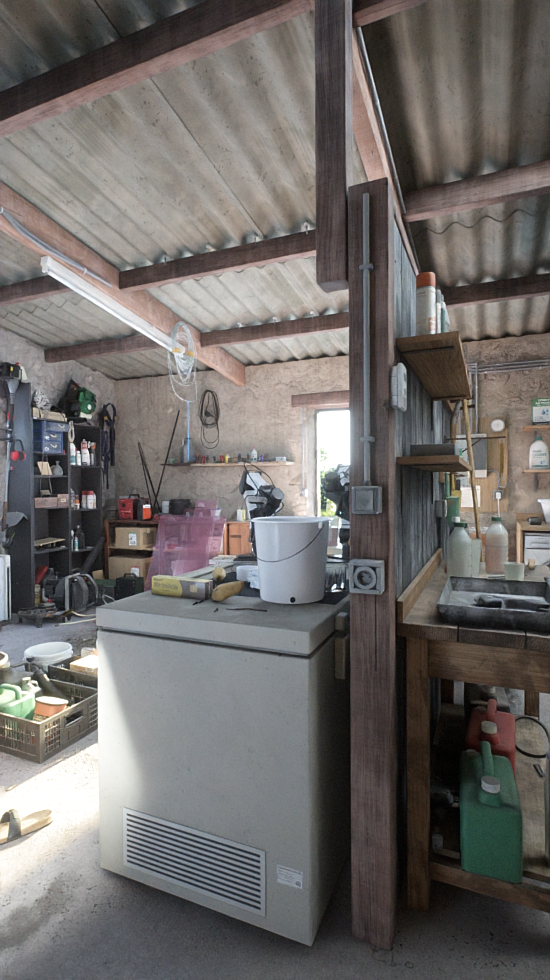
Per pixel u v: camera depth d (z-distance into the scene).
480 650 1.390
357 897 1.353
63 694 2.649
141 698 1.505
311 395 5.301
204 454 5.842
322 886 1.386
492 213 2.971
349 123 1.382
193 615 1.459
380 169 2.312
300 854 1.309
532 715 2.311
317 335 4.734
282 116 2.381
